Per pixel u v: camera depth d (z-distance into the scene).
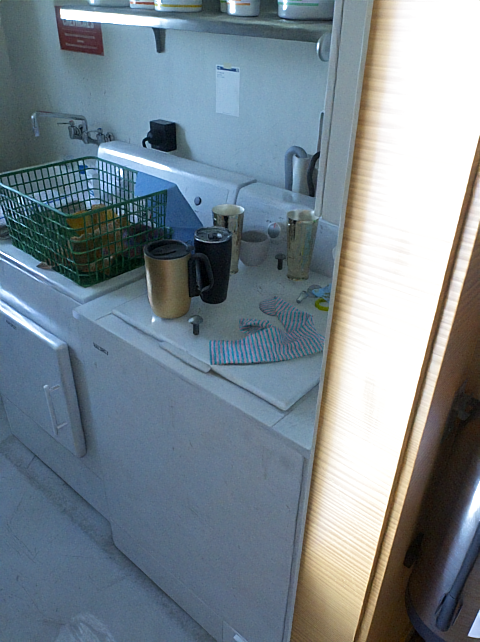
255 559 1.179
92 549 1.767
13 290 1.589
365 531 0.775
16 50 2.483
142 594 1.641
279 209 1.515
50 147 2.617
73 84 2.303
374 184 0.550
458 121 0.473
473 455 0.758
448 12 0.445
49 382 1.578
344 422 0.715
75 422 1.602
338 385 0.696
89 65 2.186
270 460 0.997
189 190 1.740
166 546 1.475
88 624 1.560
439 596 0.899
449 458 0.838
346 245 0.602
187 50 1.821
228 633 1.431
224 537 1.234
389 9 0.474
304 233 1.315
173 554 1.465
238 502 1.132
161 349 1.151
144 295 1.316
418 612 0.964
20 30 2.401
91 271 1.416
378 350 0.631
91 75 2.202
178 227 1.535
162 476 1.321
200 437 1.129
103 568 1.710
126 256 1.479
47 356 1.510
